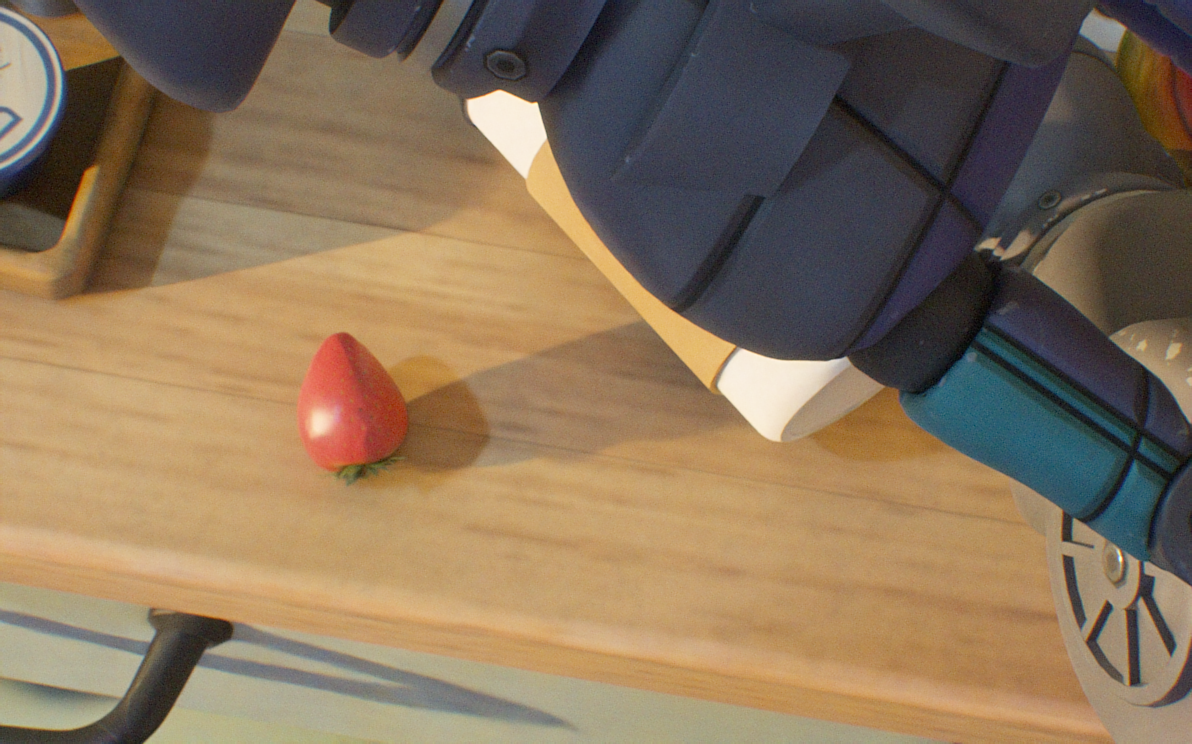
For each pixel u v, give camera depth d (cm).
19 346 65.1
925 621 62.7
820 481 63.9
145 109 66.4
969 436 27.1
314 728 81.8
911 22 22.1
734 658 62.5
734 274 26.1
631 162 25.7
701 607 62.8
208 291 65.6
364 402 62.0
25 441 64.3
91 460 64.1
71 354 65.0
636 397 64.6
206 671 78.7
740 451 64.1
